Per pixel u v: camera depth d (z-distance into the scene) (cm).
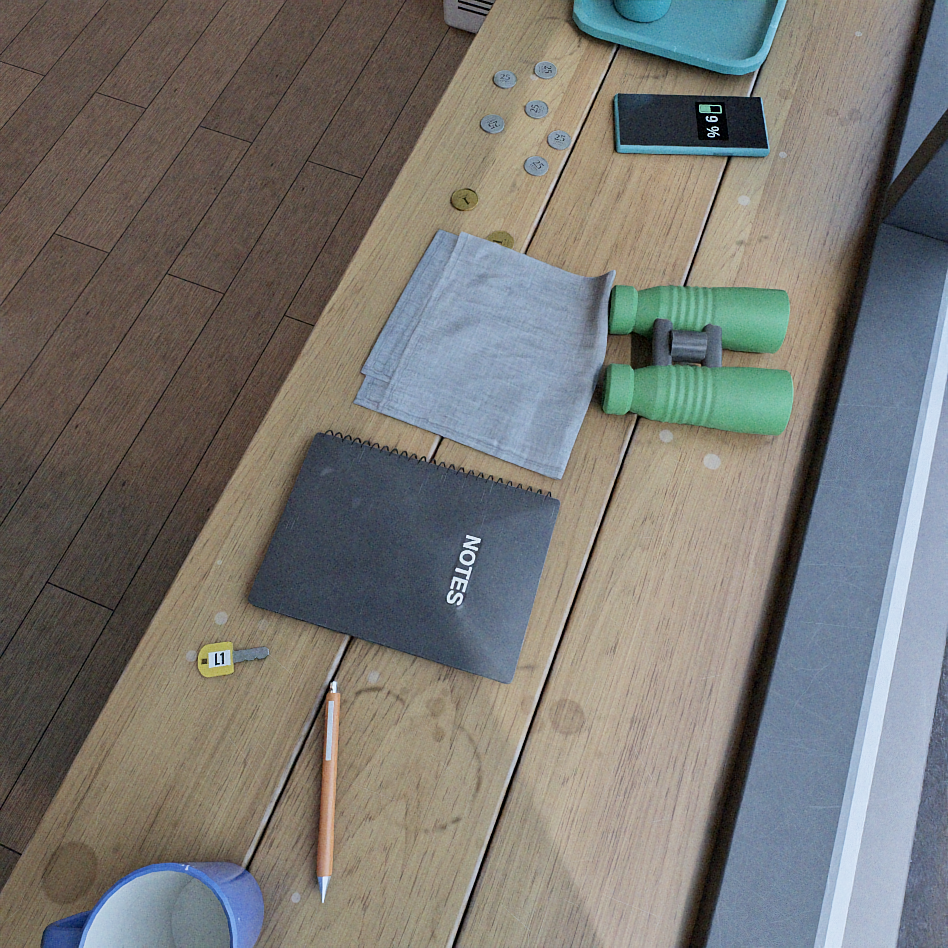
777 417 57.6
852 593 54.5
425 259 67.8
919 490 57.5
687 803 51.6
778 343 61.0
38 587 149.5
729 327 60.7
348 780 52.0
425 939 48.5
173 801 51.5
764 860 48.1
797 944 46.4
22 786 136.1
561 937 48.6
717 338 60.3
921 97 72.3
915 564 55.3
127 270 177.5
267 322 172.4
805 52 77.9
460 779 52.1
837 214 70.2
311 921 48.9
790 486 60.2
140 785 51.8
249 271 177.6
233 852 50.3
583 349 63.6
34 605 148.2
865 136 73.8
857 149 73.1
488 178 71.6
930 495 57.3
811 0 80.8
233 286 176.0
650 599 56.8
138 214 183.5
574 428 60.9
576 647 55.4
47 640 145.7
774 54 77.8
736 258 68.3
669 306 61.0
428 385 62.9
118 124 194.1
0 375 167.0
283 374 167.5
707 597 56.9
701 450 61.3
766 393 57.3
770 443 61.6
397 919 48.9
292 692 54.1
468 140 73.3
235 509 59.2
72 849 50.3
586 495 59.8
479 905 49.3
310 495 58.4
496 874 49.9
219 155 190.5
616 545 58.3
